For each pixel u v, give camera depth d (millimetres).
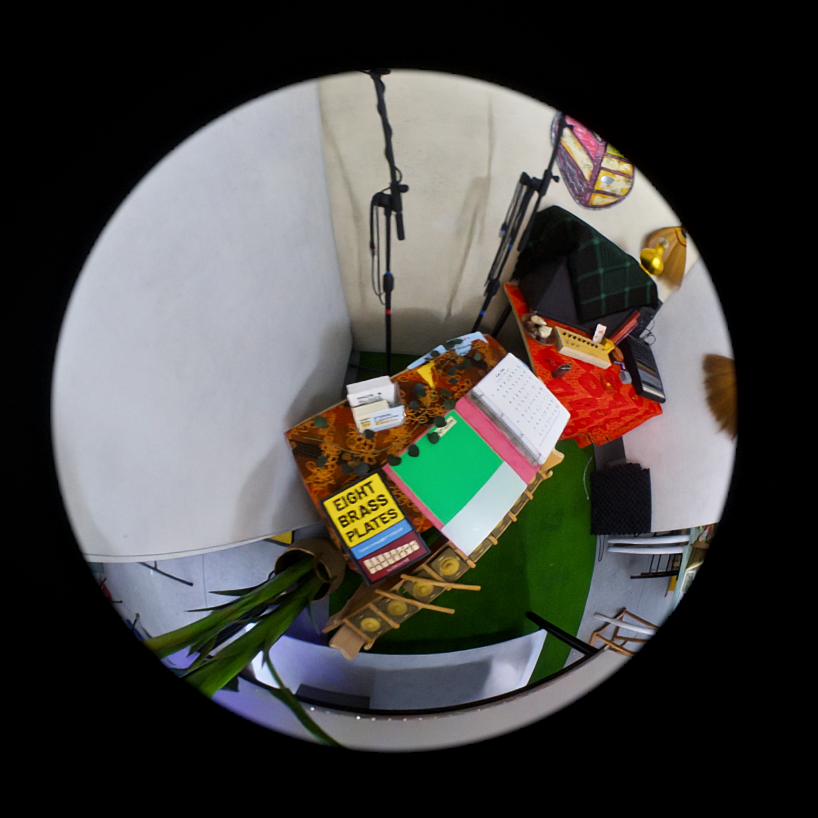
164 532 159
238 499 374
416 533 429
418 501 480
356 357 1516
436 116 200
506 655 539
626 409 653
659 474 570
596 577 834
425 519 465
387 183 493
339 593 909
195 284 202
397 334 1346
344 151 352
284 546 1001
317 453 517
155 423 174
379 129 269
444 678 498
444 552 635
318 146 298
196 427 263
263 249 341
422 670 538
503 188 432
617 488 886
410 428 551
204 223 159
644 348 660
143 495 137
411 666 554
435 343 1394
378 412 453
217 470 315
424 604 544
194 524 231
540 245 541
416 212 609
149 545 121
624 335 636
